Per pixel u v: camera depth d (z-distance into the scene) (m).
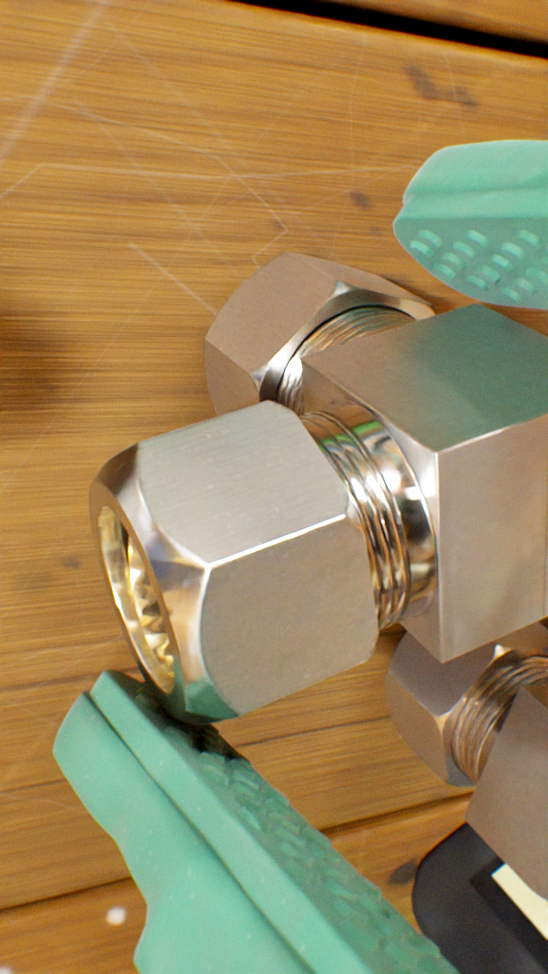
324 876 0.087
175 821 0.092
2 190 0.127
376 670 0.191
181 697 0.101
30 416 0.140
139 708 0.108
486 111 0.154
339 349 0.122
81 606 0.156
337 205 0.149
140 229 0.137
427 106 0.149
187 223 0.140
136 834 0.096
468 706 0.175
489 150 0.115
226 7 0.131
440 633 0.111
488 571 0.110
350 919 0.076
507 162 0.111
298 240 0.148
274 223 0.145
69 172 0.130
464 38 0.353
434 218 0.117
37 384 0.139
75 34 0.124
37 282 0.133
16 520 0.145
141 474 0.099
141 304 0.141
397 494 0.104
